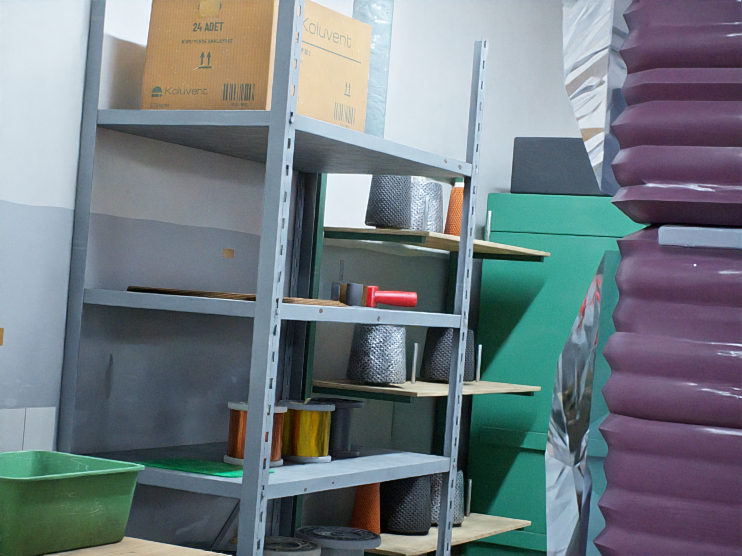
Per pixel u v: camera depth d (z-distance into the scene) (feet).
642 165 2.254
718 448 2.186
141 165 10.390
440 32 14.479
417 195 13.233
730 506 2.180
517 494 14.707
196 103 9.573
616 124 2.310
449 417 11.611
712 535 2.186
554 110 17.274
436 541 12.630
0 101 9.103
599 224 14.442
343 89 10.174
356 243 13.226
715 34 2.208
